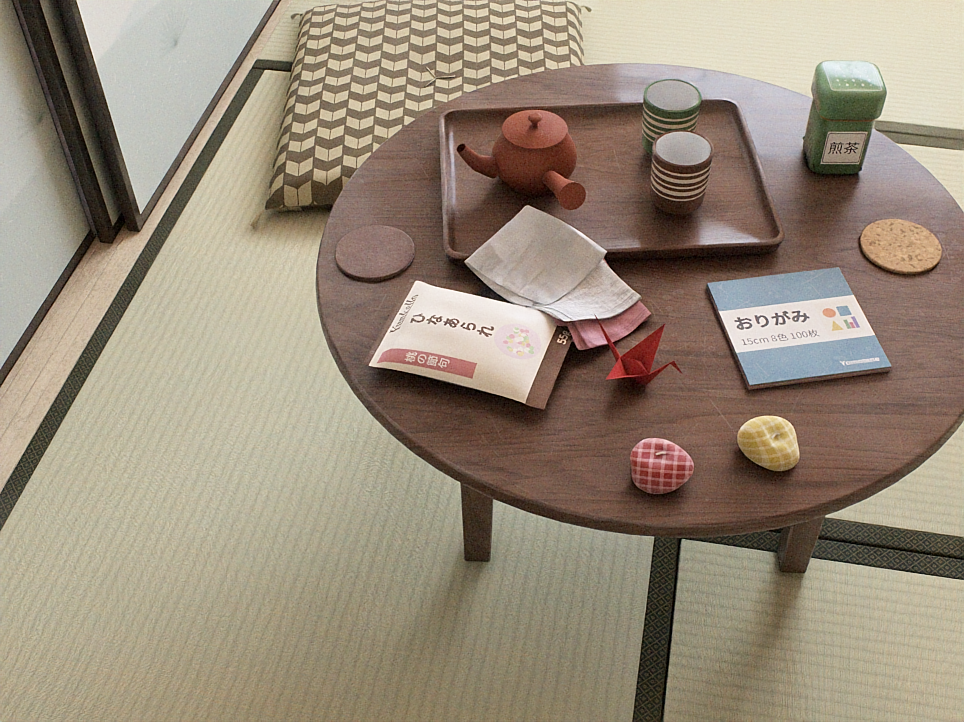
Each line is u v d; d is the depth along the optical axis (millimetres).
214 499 1478
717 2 2286
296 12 2286
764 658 1313
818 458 1086
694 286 1248
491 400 1142
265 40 2211
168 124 1887
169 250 1807
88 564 1413
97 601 1378
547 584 1385
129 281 1759
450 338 1149
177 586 1390
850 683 1289
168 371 1631
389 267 1269
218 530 1445
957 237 1296
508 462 1089
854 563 1398
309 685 1300
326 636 1342
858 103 1290
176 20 1862
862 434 1105
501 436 1111
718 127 1431
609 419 1123
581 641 1332
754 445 1066
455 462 1090
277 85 2112
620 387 1151
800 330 1189
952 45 2172
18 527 1452
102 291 1745
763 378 1145
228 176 1931
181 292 1741
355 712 1277
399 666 1314
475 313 1172
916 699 1274
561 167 1309
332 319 1222
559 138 1299
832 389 1144
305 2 2311
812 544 1341
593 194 1346
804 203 1340
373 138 1879
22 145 1588
